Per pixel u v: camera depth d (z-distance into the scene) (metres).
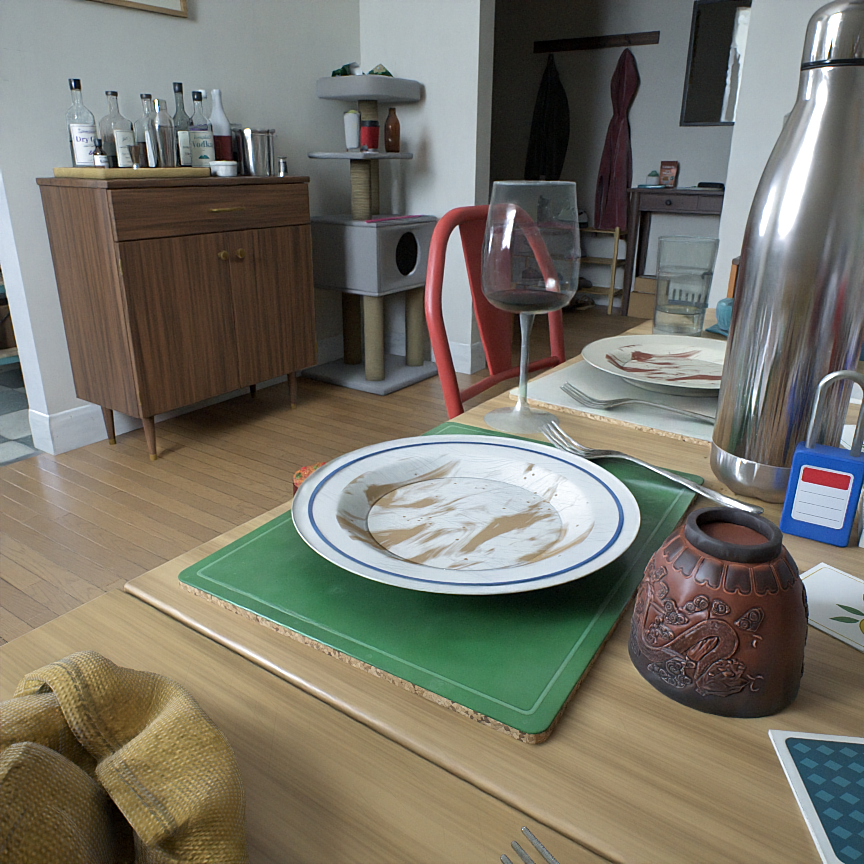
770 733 0.287
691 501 0.474
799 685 0.312
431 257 1.108
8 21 2.075
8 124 2.131
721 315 0.951
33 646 0.338
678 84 4.381
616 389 0.701
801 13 2.286
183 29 2.527
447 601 0.364
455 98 3.057
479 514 0.437
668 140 4.505
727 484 0.496
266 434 2.656
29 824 0.205
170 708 0.254
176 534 1.950
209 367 2.443
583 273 5.077
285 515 0.450
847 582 0.392
